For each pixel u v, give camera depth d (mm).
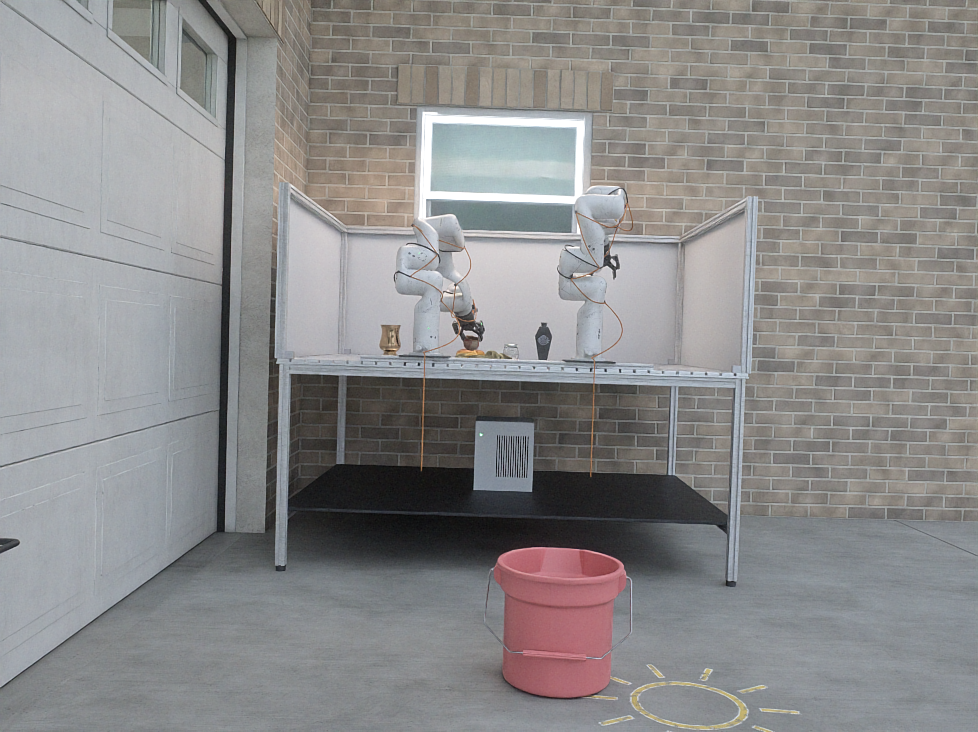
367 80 4432
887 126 4479
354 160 4443
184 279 3267
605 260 3595
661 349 4360
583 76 4439
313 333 3767
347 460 4488
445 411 4488
